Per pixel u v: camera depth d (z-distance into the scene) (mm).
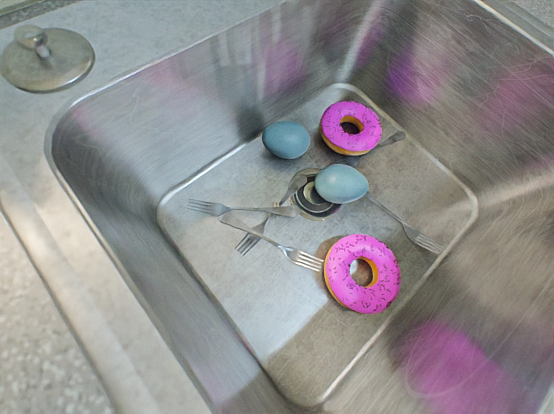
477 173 424
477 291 286
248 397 202
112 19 237
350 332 348
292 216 385
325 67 439
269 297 354
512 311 233
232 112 355
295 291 360
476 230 398
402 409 230
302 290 362
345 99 495
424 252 400
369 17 396
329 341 342
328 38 382
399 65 420
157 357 147
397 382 260
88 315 150
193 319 218
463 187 450
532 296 231
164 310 176
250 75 325
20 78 196
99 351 144
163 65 235
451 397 207
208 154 390
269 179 418
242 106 360
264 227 384
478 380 203
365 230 403
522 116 338
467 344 238
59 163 192
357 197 376
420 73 403
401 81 432
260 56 312
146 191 341
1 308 150
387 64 434
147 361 146
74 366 144
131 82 226
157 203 377
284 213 387
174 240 368
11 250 162
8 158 180
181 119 299
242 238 379
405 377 258
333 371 330
